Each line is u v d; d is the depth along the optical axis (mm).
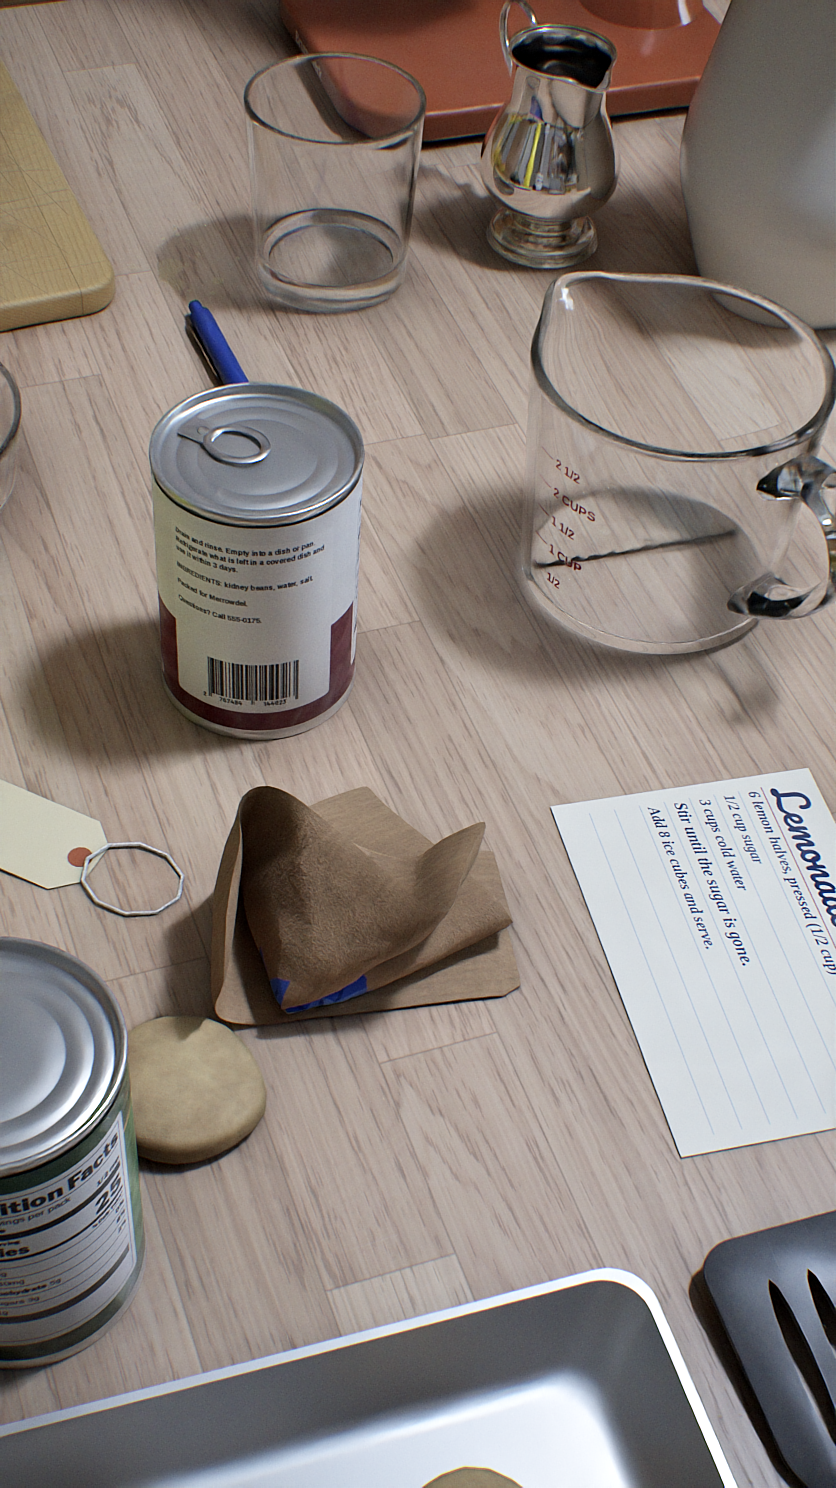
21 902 709
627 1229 634
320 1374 576
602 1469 579
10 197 982
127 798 744
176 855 727
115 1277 587
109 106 1073
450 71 1072
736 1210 640
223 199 1017
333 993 676
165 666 771
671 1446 572
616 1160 650
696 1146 654
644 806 753
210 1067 650
